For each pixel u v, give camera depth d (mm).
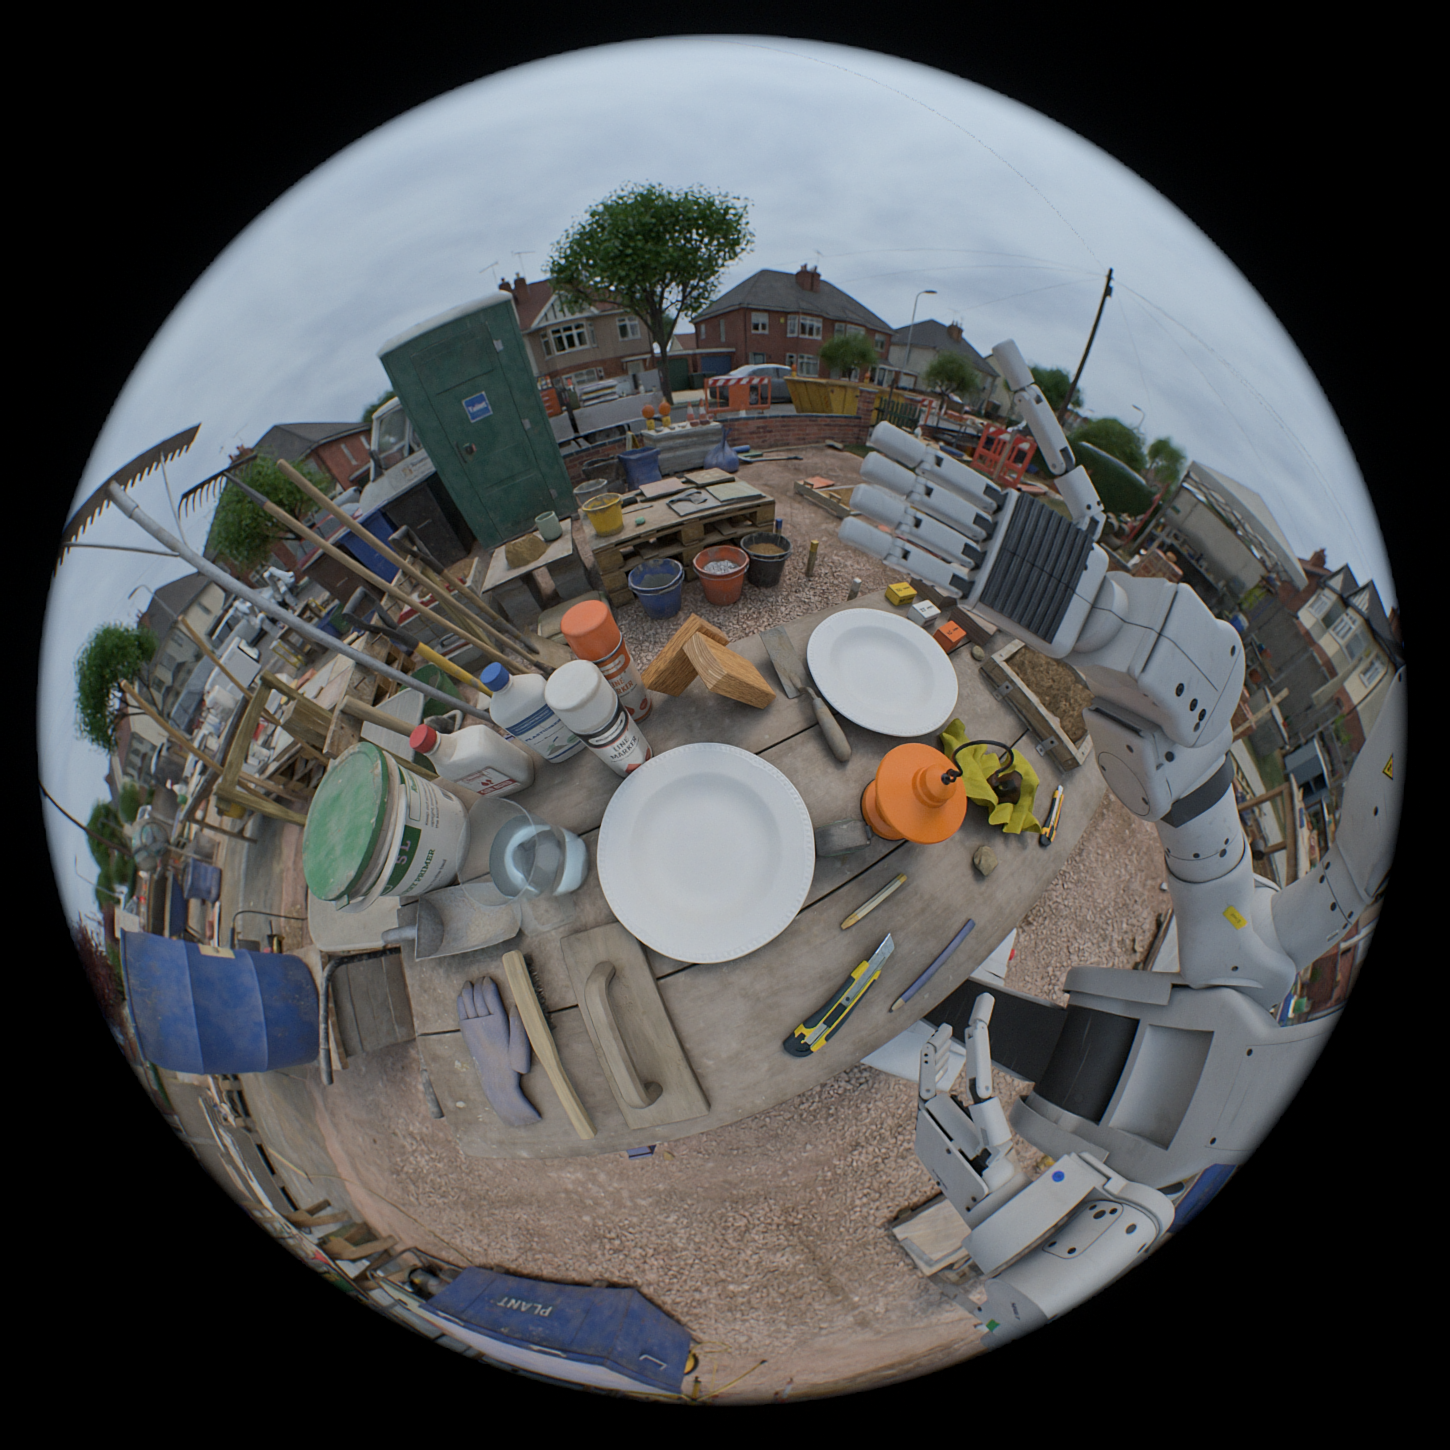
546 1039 231
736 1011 280
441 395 1159
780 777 390
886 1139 472
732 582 1608
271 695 1435
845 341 9703
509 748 393
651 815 394
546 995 286
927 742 441
